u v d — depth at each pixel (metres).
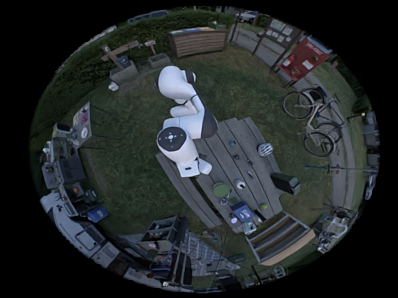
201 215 1.166
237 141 0.947
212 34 1.134
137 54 1.391
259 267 1.414
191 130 0.269
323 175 1.699
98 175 1.566
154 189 1.592
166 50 1.650
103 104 1.673
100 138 1.615
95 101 1.651
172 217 1.473
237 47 1.903
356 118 2.024
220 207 0.892
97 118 1.641
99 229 1.413
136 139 1.645
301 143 1.722
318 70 2.071
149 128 1.664
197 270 1.390
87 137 0.932
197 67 1.762
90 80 1.299
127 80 1.710
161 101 1.702
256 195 0.908
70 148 1.452
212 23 0.828
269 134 1.703
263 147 1.135
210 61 1.804
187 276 0.503
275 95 1.762
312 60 0.735
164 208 1.576
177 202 1.586
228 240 1.526
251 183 0.915
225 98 1.711
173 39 1.081
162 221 1.449
